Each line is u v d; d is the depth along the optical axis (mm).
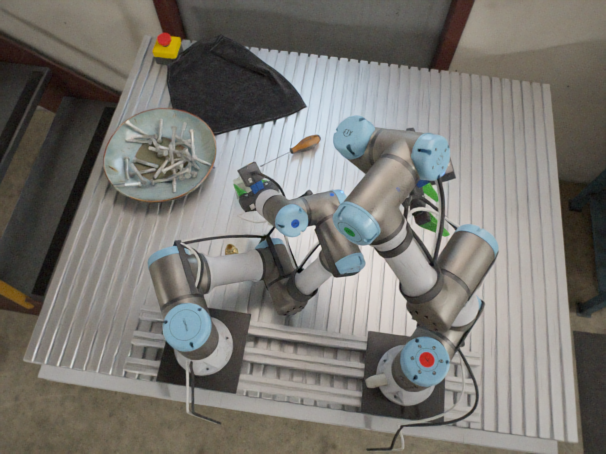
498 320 1185
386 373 1035
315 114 1426
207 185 1323
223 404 1097
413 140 653
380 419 1090
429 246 1261
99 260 1229
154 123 1376
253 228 1286
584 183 2268
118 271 1218
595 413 1848
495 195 1327
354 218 610
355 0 1623
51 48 1964
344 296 1202
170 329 918
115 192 1309
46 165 2043
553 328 1179
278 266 1106
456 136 1404
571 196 2245
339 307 1203
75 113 2156
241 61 1477
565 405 1107
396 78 1488
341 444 1796
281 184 1328
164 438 1792
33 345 1138
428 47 1757
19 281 1833
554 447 1071
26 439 1779
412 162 648
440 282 708
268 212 988
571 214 2206
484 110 1445
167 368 1088
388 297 1203
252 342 1152
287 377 1121
